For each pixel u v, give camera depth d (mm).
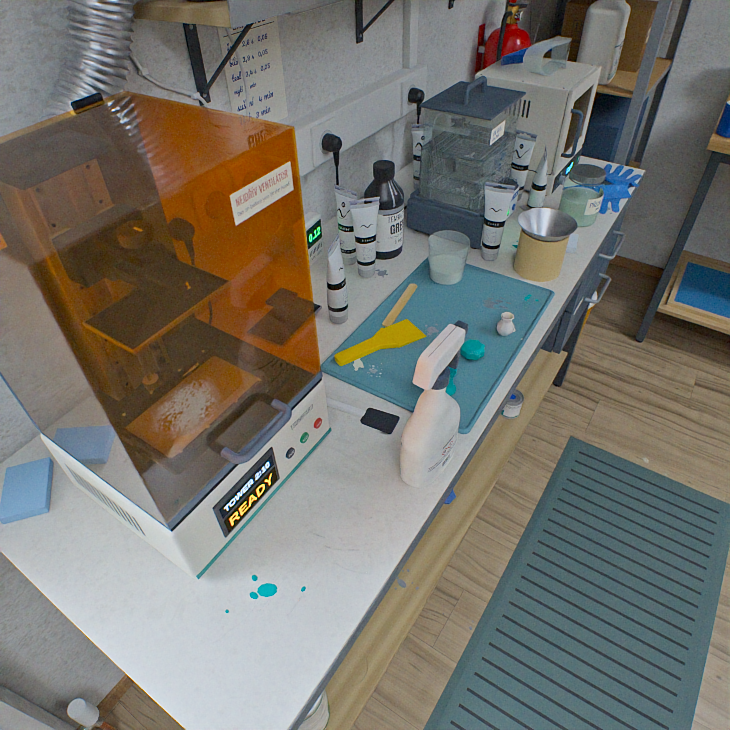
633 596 1498
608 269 2685
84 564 697
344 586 669
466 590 1536
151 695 582
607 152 1908
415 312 1057
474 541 1646
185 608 653
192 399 532
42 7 641
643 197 2445
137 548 713
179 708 572
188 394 524
